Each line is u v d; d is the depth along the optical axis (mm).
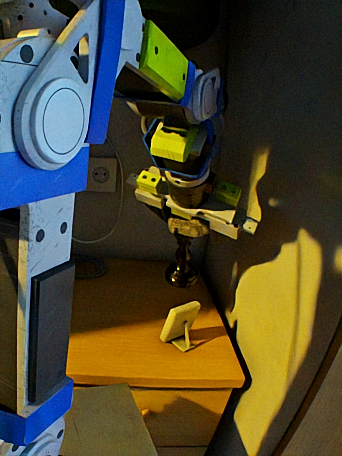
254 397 555
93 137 192
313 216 409
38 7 205
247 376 597
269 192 543
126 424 478
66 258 221
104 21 161
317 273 399
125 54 192
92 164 840
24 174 169
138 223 911
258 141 574
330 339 359
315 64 351
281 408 457
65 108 162
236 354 661
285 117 463
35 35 152
